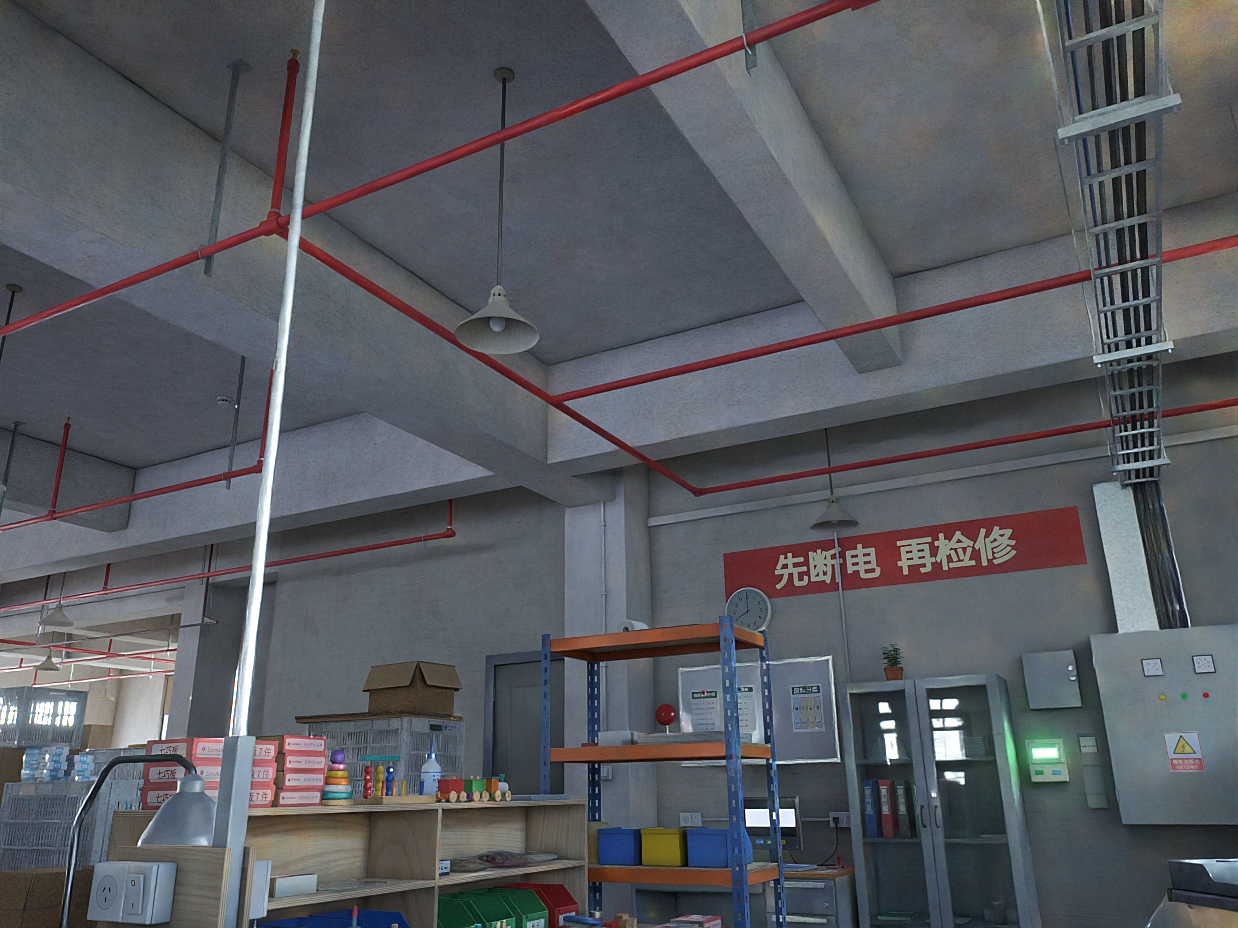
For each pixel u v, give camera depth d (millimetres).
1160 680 5129
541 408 6164
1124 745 5125
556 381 6263
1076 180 4486
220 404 6772
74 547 8346
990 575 5883
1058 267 4886
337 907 2627
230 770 1526
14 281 5224
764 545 6656
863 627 6168
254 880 1513
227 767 1531
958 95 3923
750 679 6424
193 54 3647
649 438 5792
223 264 4026
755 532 6715
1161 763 5023
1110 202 4660
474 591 7761
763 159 3441
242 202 4179
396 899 2669
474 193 4517
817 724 6126
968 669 5794
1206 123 4111
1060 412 5950
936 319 5124
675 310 5646
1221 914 2270
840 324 4675
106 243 3608
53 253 3669
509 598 7574
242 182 4199
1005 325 4935
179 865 1506
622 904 6016
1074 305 4795
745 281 5335
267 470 1699
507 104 3936
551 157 4269
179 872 1502
